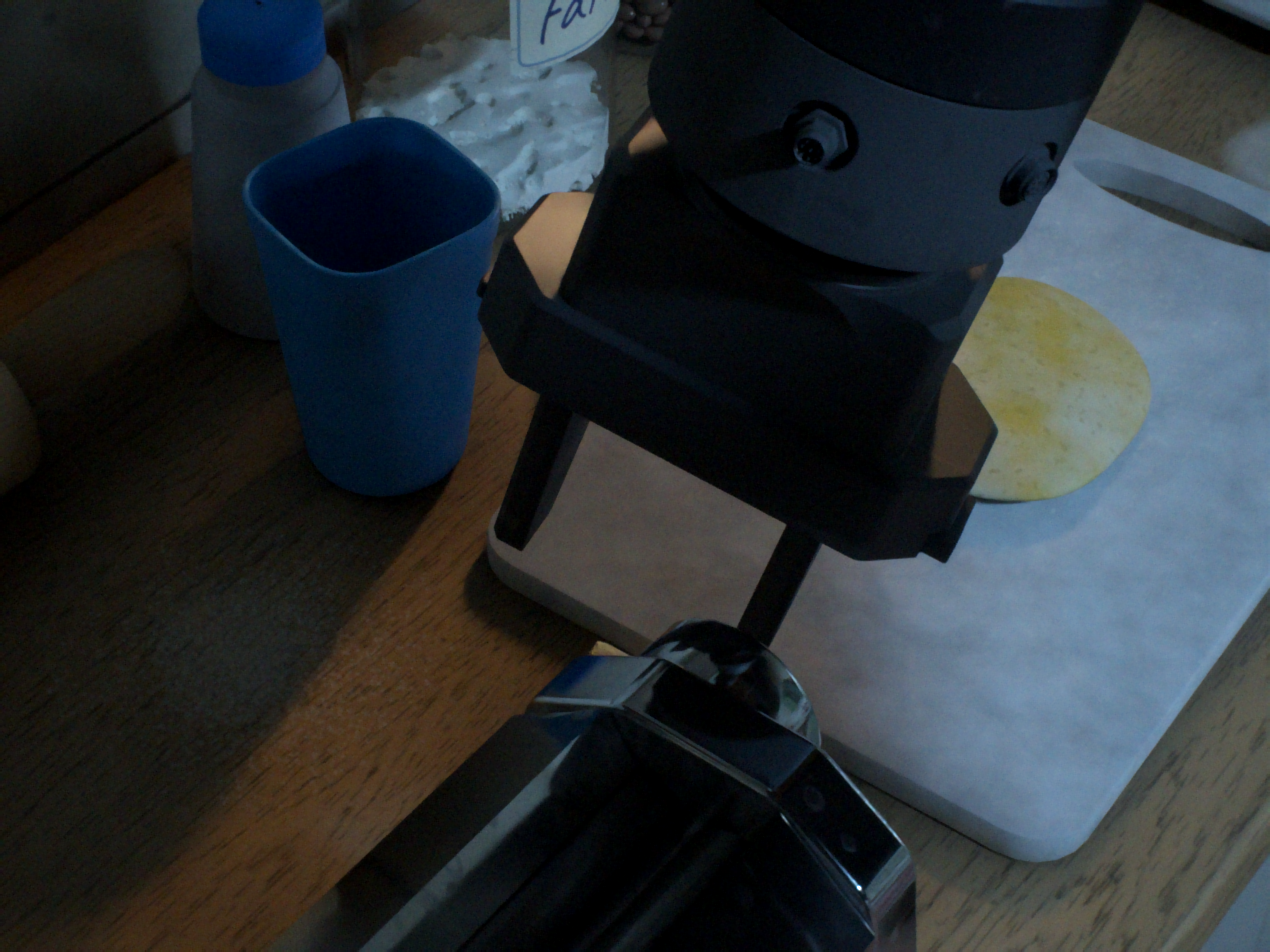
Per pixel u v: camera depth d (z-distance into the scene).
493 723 0.707
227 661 0.721
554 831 0.510
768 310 0.540
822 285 0.526
